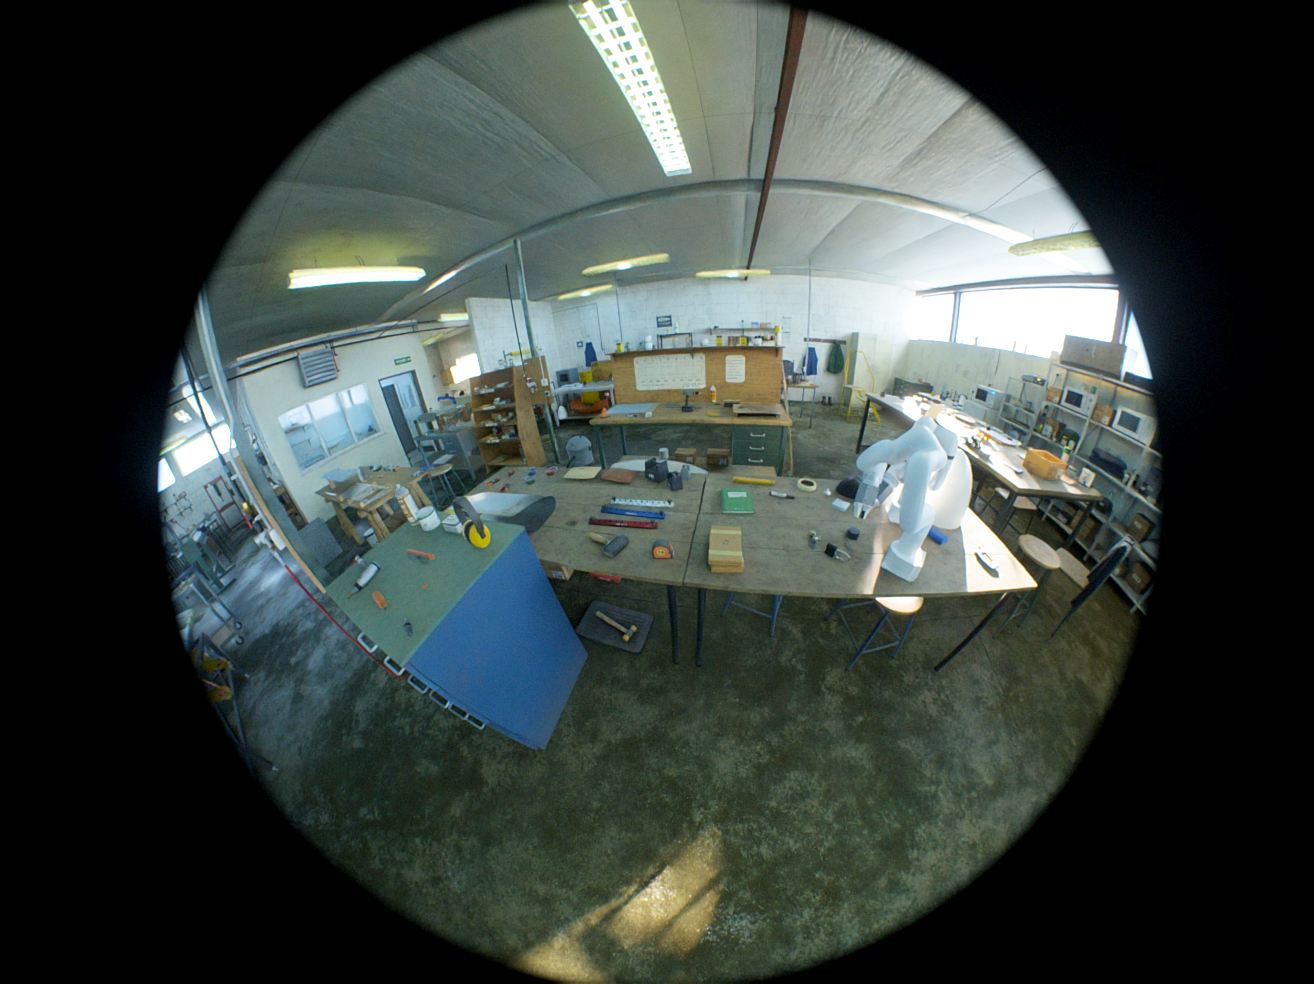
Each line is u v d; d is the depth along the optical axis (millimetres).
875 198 1492
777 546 1032
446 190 1145
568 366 7687
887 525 1047
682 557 1034
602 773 887
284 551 2249
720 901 391
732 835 623
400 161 655
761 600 1696
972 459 1371
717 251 3803
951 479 900
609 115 850
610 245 3250
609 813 731
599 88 622
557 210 1999
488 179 1213
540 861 516
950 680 919
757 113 825
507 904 323
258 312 953
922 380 4647
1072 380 1255
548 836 617
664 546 1002
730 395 2973
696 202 2142
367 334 3361
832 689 1109
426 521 932
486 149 890
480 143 817
